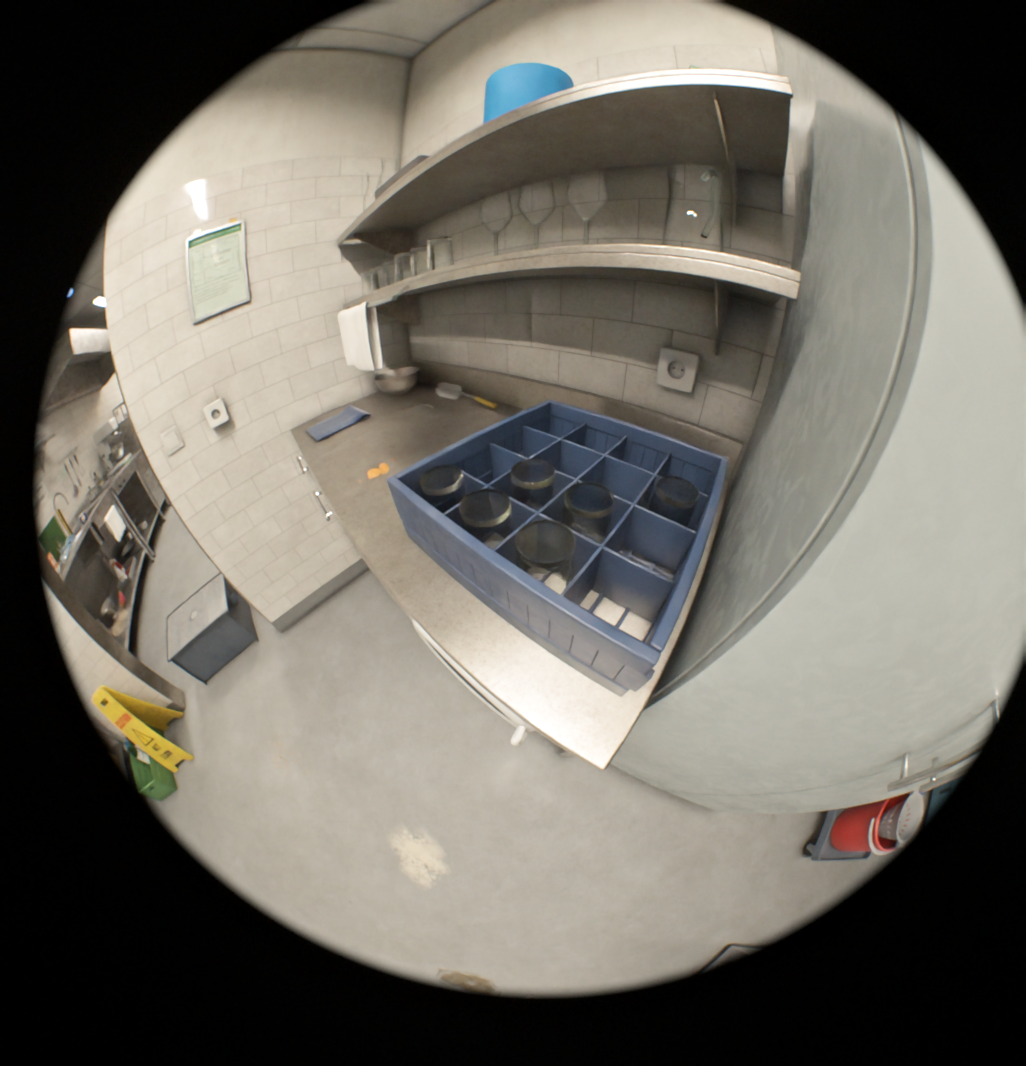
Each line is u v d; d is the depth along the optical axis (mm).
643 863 350
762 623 131
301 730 634
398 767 640
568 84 187
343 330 741
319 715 721
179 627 535
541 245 587
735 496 465
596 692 261
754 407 491
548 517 356
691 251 224
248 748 440
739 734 192
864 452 76
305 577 1073
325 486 554
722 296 333
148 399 292
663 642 198
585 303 614
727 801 344
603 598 364
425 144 522
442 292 875
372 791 529
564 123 223
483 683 268
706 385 540
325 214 555
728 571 277
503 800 595
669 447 494
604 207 448
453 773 662
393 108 386
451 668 763
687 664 234
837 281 107
